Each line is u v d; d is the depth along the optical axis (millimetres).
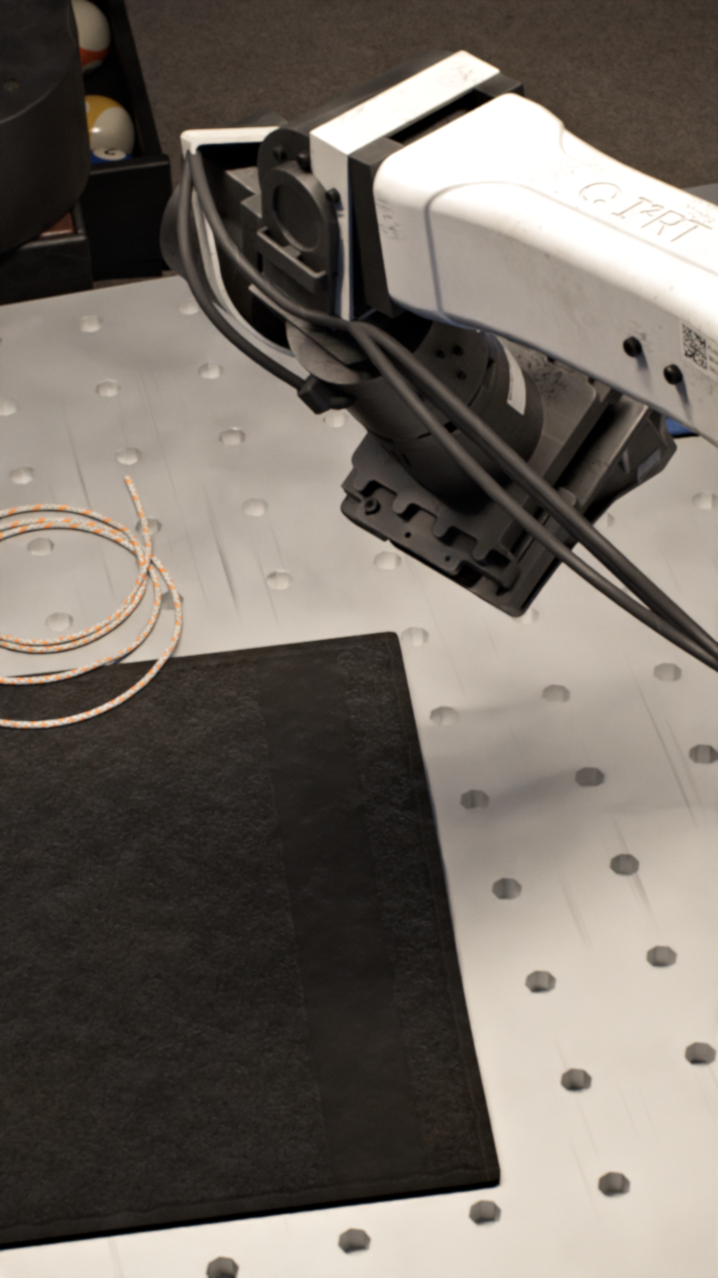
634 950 1313
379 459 1201
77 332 1605
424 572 1475
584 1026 1286
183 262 1101
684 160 2914
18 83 1632
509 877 1343
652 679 1422
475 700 1416
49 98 1629
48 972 1308
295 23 3088
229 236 1084
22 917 1329
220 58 3050
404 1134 1245
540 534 1007
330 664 1429
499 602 1179
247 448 1539
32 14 1677
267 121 1137
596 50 3041
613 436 1191
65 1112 1258
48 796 1377
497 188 995
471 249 1003
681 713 1407
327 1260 1210
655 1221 1218
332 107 1047
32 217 1661
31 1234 1217
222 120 2978
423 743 1399
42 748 1397
